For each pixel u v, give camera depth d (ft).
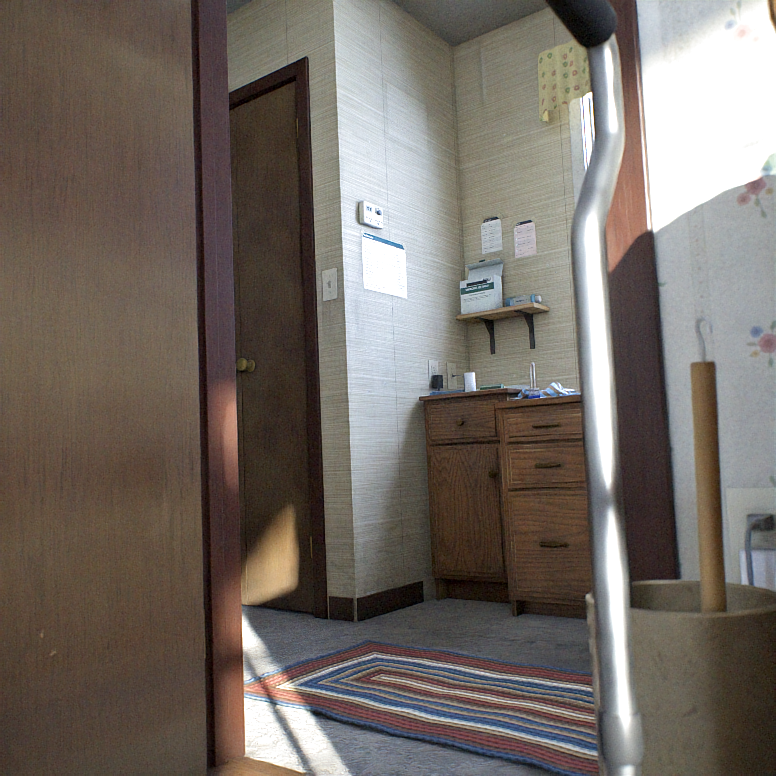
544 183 10.656
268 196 9.957
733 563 2.775
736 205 2.836
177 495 4.401
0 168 3.703
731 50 2.871
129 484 4.145
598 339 1.631
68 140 4.019
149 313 4.349
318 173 9.426
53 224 3.907
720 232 2.866
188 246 4.625
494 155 11.158
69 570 3.818
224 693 4.692
